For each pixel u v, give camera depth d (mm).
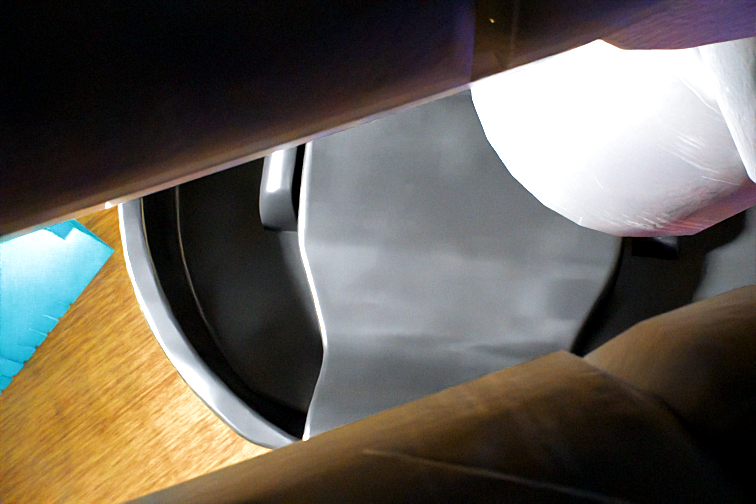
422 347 130
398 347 130
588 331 135
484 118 82
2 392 298
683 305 134
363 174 136
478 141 135
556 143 75
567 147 74
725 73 60
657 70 65
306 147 139
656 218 77
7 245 259
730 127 63
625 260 136
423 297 132
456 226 133
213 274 145
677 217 76
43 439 293
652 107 67
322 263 135
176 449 286
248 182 148
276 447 126
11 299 274
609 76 68
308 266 135
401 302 132
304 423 132
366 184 136
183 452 285
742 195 73
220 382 129
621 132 70
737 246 134
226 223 147
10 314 277
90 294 300
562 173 77
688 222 78
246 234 146
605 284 128
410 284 132
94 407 292
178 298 139
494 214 132
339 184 137
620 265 136
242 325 143
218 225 147
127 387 292
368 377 127
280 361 141
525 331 128
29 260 270
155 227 140
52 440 292
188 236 147
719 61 60
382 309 132
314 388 139
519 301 129
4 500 291
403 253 133
